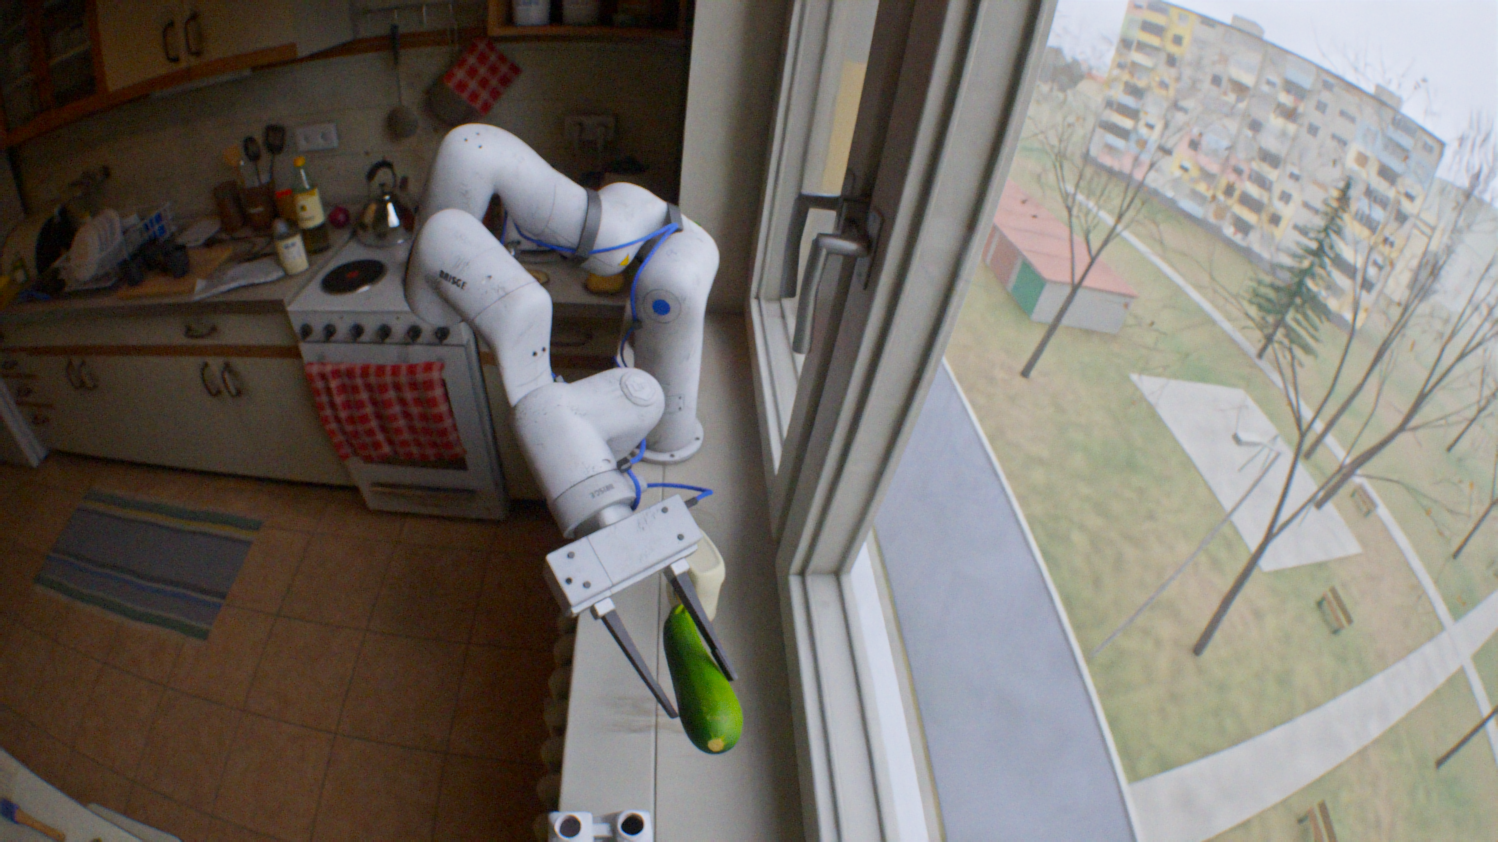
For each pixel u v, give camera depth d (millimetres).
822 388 587
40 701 957
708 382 1050
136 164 1402
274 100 1394
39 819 361
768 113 953
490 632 1588
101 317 1235
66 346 1275
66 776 844
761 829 520
